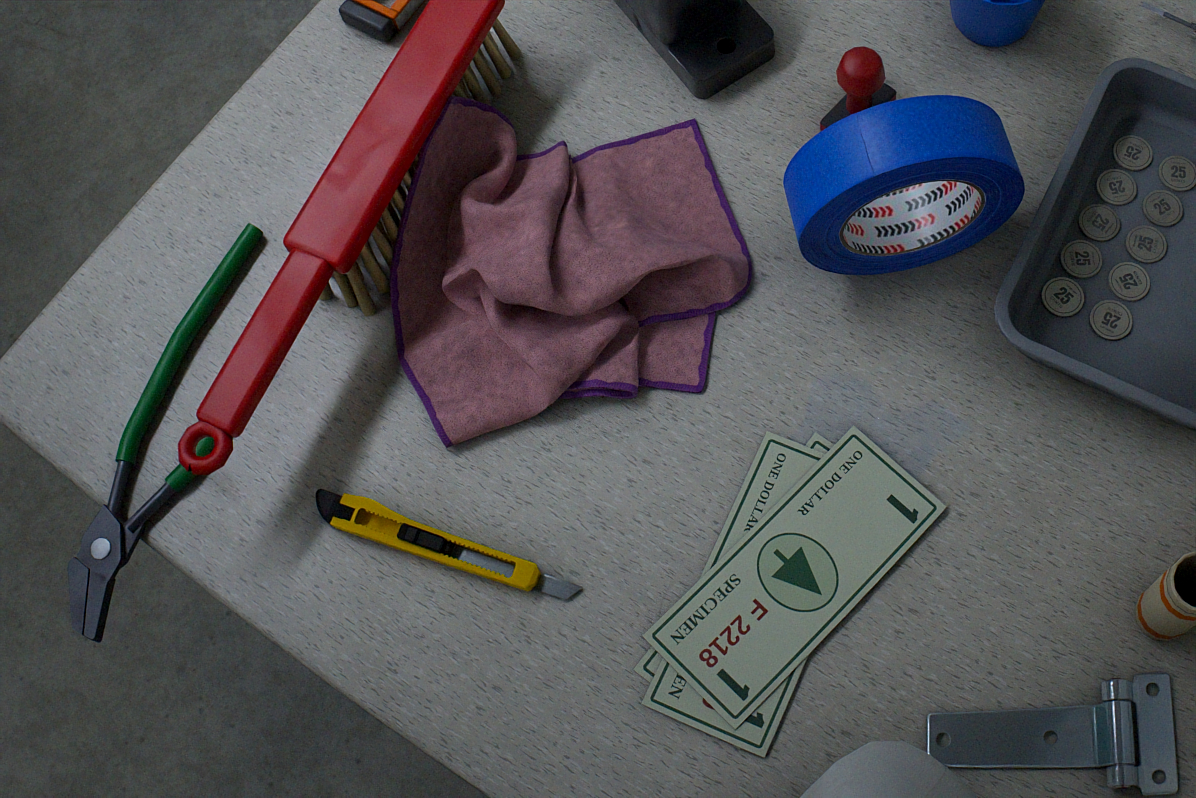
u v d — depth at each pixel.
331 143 0.820
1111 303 0.736
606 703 0.620
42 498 1.555
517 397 0.708
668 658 0.630
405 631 0.642
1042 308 0.738
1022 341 0.694
